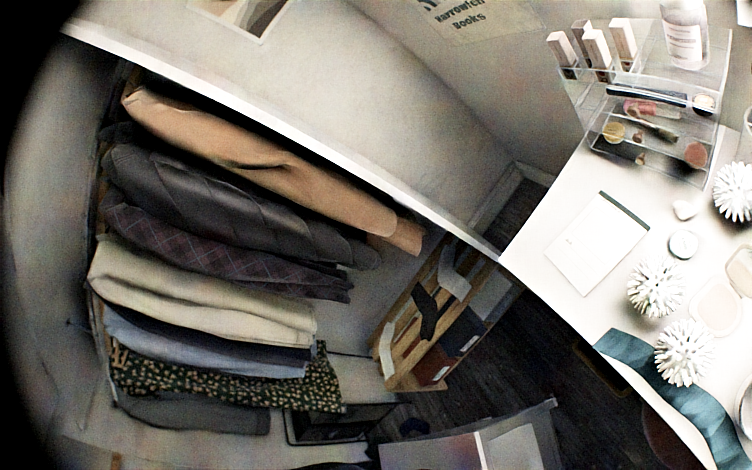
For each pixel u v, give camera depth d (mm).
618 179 330
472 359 1235
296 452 1181
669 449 279
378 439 1370
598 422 706
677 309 221
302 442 1266
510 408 993
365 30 676
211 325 461
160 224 325
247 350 586
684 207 230
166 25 361
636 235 285
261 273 463
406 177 1079
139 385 451
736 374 133
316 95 747
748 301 144
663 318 233
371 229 566
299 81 694
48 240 251
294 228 460
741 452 85
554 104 572
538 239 417
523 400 968
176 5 339
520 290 1030
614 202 322
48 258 259
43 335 233
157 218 310
